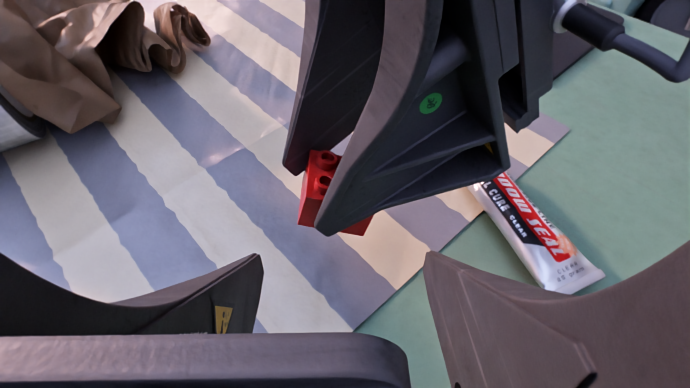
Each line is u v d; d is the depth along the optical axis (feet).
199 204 0.812
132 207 0.803
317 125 0.591
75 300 0.168
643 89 1.029
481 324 0.308
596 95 1.017
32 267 0.726
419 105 0.430
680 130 0.934
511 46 0.338
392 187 0.531
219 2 1.338
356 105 0.602
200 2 1.340
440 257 0.425
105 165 0.880
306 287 0.694
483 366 0.308
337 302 0.678
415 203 0.810
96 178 0.857
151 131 0.945
